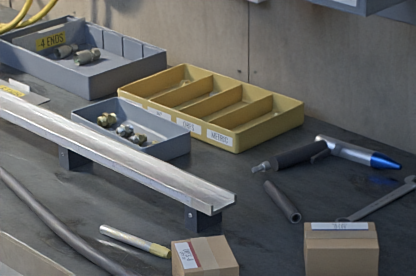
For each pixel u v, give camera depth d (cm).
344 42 233.1
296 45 243.3
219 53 262.0
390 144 233.0
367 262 187.6
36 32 278.6
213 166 226.9
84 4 293.7
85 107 243.6
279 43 246.8
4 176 223.4
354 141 233.3
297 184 218.5
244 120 242.2
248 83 258.3
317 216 207.5
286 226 205.0
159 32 275.3
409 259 193.3
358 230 191.4
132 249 200.8
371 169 222.3
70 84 261.6
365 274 188.6
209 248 187.3
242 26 253.5
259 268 193.3
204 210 200.5
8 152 237.2
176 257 186.6
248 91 250.5
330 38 235.5
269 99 245.4
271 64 250.7
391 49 224.7
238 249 199.0
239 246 199.8
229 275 182.8
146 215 211.1
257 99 249.3
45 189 222.1
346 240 188.8
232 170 225.0
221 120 237.5
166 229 206.3
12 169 230.3
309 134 237.2
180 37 270.2
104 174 226.3
